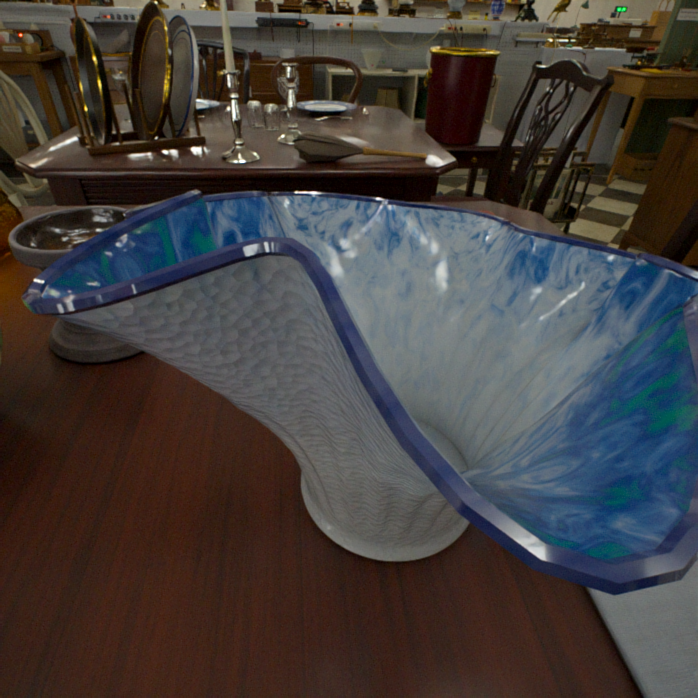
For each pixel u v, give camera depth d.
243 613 0.312
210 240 0.228
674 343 0.127
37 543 0.348
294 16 3.228
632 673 0.286
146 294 0.137
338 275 0.412
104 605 0.313
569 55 3.703
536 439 0.174
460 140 2.050
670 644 0.296
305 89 3.320
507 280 0.362
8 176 3.446
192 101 1.243
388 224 0.401
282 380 0.190
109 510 0.372
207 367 0.180
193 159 1.226
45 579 0.326
